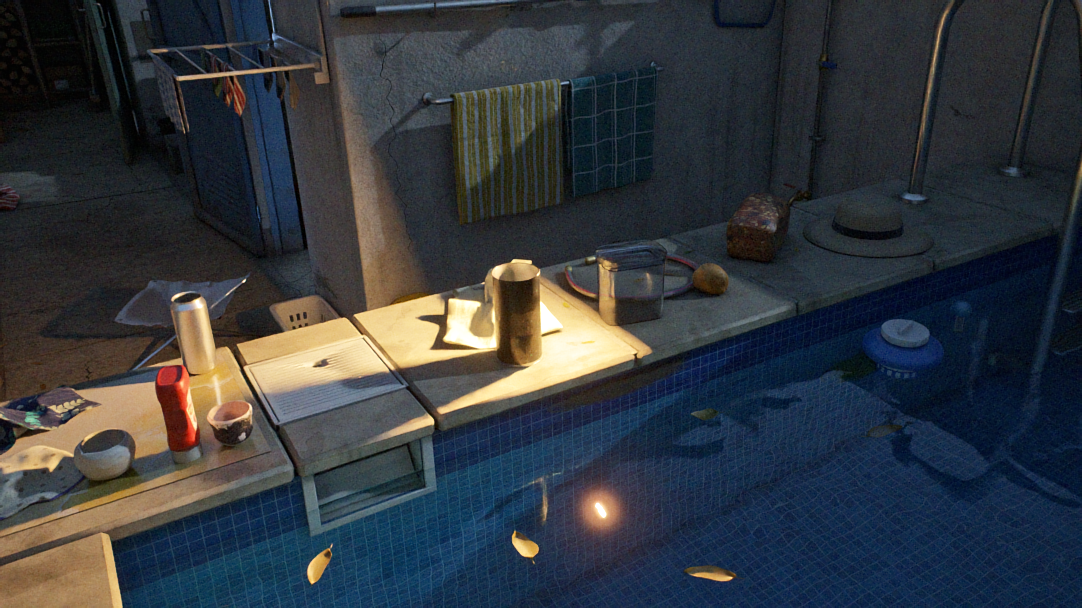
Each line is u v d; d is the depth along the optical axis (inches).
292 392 71.59
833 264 92.19
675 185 155.08
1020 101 121.11
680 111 150.03
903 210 106.32
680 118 150.54
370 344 78.61
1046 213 103.90
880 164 142.91
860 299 89.70
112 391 72.55
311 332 81.19
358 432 65.98
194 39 187.74
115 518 58.08
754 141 160.77
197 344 73.15
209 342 73.92
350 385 72.30
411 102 125.35
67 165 261.95
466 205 131.01
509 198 134.52
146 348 156.47
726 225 103.54
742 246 93.04
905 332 83.04
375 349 77.72
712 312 82.74
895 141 139.45
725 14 147.92
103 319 167.61
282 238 193.99
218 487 60.65
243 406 65.62
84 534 57.12
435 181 131.40
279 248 193.93
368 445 65.15
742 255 93.48
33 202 231.45
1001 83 122.82
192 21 185.54
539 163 135.39
